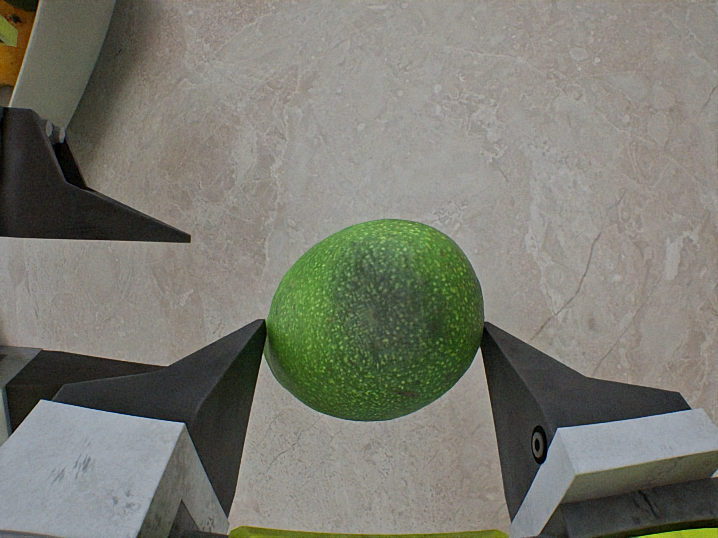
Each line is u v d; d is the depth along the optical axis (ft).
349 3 0.724
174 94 0.840
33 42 0.627
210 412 0.275
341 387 0.350
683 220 0.590
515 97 0.658
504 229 0.677
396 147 0.718
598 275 0.638
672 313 0.603
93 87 0.915
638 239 0.616
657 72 0.583
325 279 0.357
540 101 0.647
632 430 0.219
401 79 0.708
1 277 1.075
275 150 0.779
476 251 0.692
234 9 0.791
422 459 0.735
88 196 0.349
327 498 0.792
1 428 0.312
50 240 0.982
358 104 0.731
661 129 0.591
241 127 0.797
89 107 0.920
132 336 0.905
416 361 0.328
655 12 0.573
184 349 0.863
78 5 0.655
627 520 0.194
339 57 0.736
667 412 0.238
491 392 0.377
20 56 0.759
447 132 0.693
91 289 0.939
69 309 0.971
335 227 0.755
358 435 0.766
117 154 0.893
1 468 0.184
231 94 0.800
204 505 0.250
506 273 0.680
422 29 0.692
